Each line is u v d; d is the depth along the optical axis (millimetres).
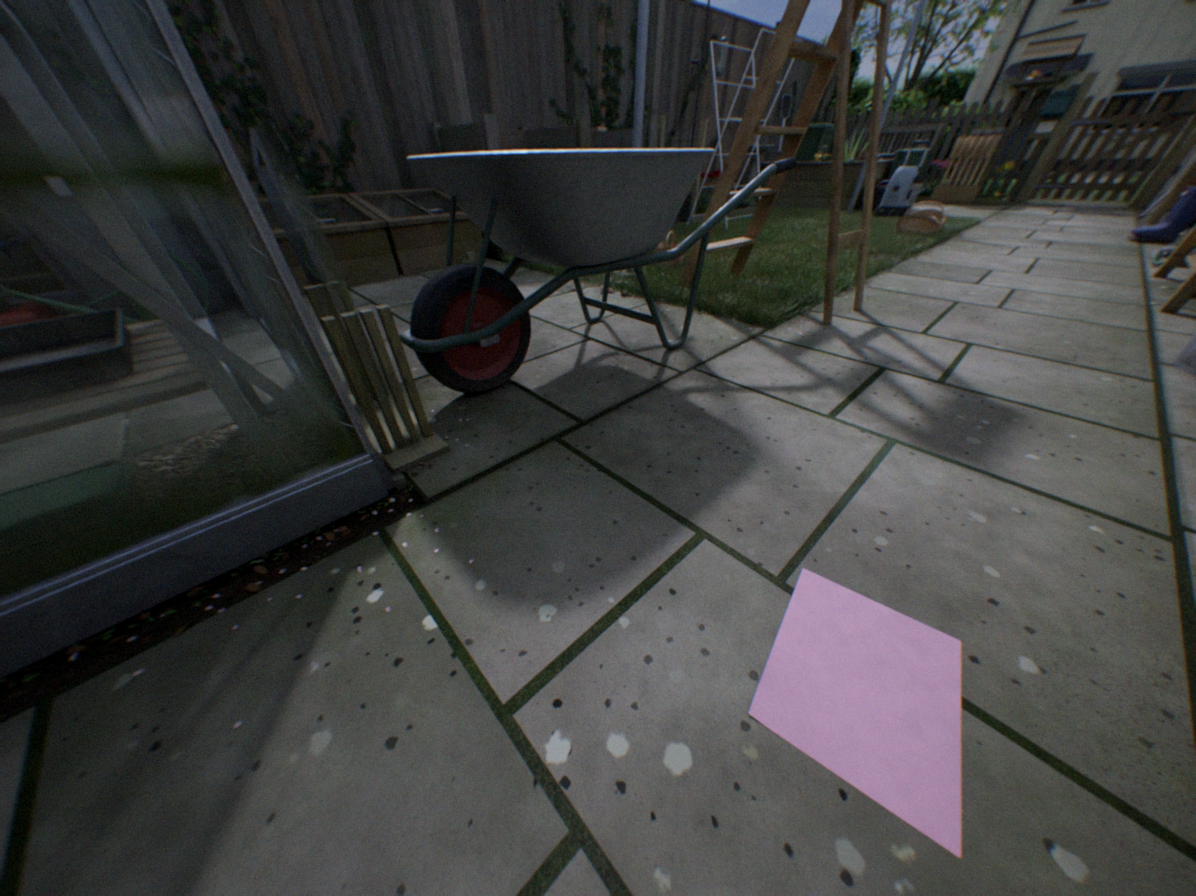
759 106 1439
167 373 636
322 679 531
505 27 2839
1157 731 464
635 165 882
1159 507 750
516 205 858
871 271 2233
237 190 495
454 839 402
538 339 1536
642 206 997
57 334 730
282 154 2363
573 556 688
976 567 651
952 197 5089
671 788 431
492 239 1111
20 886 382
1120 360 1271
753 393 1147
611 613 600
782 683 514
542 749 462
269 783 442
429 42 2591
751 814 413
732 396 1135
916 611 591
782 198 4913
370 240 2279
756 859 386
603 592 629
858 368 1265
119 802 432
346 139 2526
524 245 1007
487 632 579
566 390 1188
